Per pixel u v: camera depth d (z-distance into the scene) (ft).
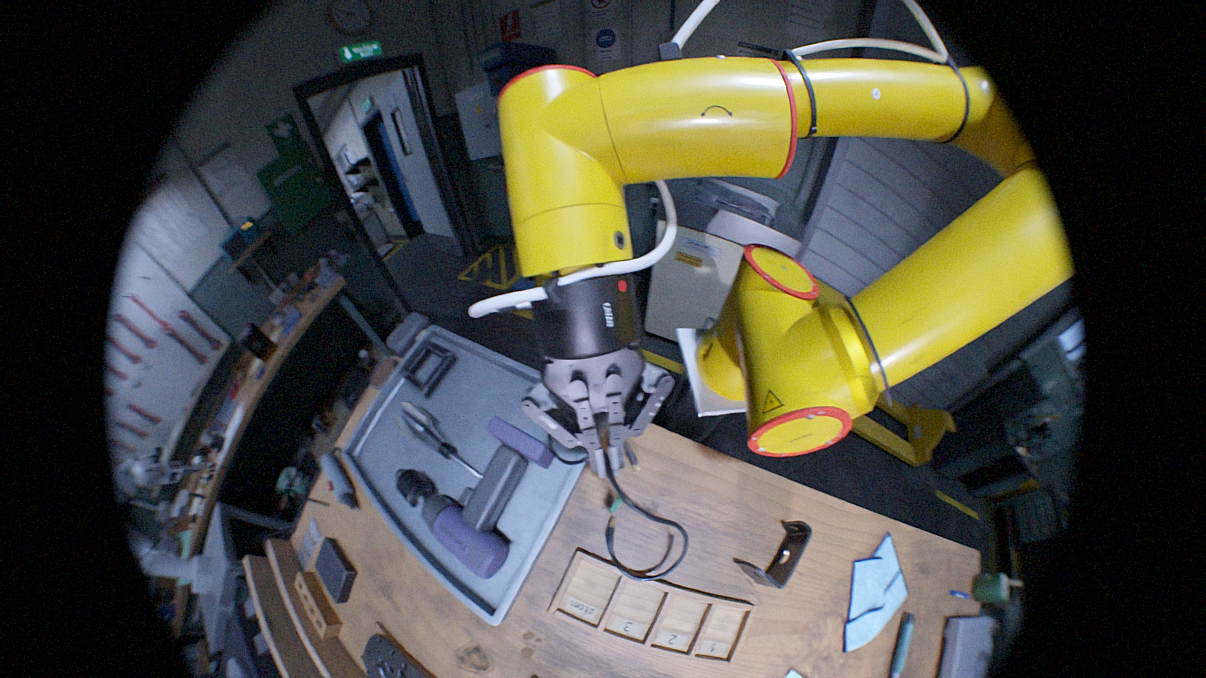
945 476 2.287
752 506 0.976
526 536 0.963
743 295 0.882
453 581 0.792
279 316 2.139
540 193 0.371
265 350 1.582
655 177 0.396
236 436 1.048
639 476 1.104
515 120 0.308
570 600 0.793
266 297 1.940
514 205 0.414
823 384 0.501
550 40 2.046
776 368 0.637
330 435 3.480
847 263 2.873
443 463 1.137
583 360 0.599
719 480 1.063
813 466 3.512
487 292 6.363
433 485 1.072
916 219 1.337
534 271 0.452
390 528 0.859
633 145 0.313
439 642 0.649
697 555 0.893
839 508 0.870
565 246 0.410
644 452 1.163
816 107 0.231
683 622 0.709
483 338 5.440
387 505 0.984
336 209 2.752
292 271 2.362
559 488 1.077
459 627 0.712
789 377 0.588
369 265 4.254
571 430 0.705
